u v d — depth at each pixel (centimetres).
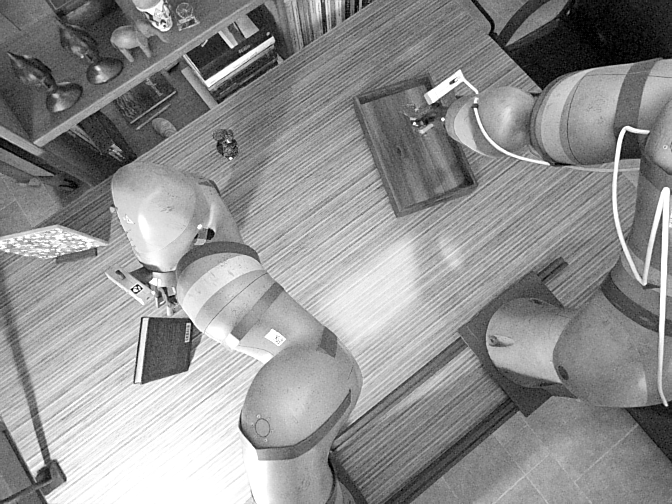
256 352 54.7
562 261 102.4
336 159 112.2
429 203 106.3
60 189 201.6
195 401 99.7
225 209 62.4
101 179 122.4
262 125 114.7
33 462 97.4
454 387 99.5
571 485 170.8
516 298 100.1
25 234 88.5
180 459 97.1
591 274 104.6
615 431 174.9
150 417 99.1
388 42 119.6
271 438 41.0
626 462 172.3
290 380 43.5
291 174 111.5
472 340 98.2
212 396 99.9
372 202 109.5
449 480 172.0
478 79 116.6
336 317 103.4
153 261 63.5
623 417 176.0
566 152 52.5
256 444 41.8
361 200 109.7
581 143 49.6
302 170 111.7
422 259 106.1
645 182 39.7
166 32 99.7
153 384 100.7
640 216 44.1
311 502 45.0
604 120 46.7
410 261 106.1
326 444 44.9
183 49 99.8
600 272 104.7
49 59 98.7
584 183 109.7
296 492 43.2
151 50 98.8
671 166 35.7
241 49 113.7
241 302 50.3
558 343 63.3
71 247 102.6
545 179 110.1
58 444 98.2
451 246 106.7
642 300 49.2
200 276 50.7
